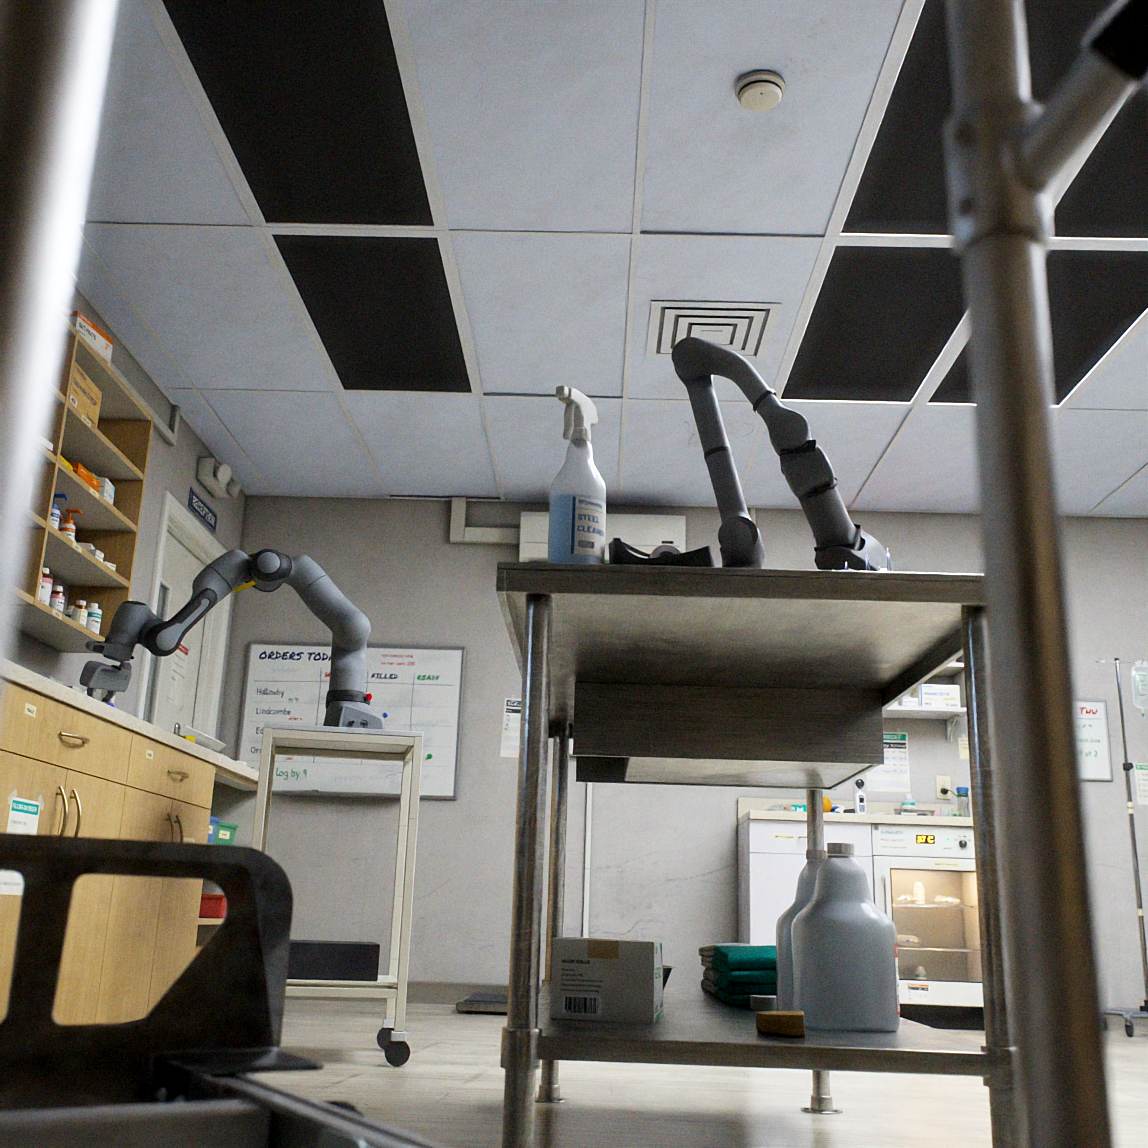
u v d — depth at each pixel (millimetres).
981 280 526
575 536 1851
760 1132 2578
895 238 3987
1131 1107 3196
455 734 6283
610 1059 1641
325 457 6115
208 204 3933
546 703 1774
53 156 312
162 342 4898
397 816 6192
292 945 3547
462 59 3228
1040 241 535
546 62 3229
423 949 6017
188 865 1170
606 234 4016
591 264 4220
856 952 1929
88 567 4216
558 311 4561
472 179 3752
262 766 3596
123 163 3731
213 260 4269
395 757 4090
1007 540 492
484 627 6448
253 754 6272
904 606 1912
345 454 6069
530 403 5374
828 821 5687
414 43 3175
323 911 6073
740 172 3684
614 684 2606
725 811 6173
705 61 3213
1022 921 455
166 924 3818
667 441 5745
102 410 4561
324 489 6567
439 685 6353
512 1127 1616
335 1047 3903
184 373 5172
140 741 3556
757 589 1765
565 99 3372
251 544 6592
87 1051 1092
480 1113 2696
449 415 5544
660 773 2871
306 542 6590
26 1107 1058
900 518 6573
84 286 4484
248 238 4122
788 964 2141
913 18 3026
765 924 5576
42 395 304
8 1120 825
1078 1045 437
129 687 5087
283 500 6657
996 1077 1622
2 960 2765
